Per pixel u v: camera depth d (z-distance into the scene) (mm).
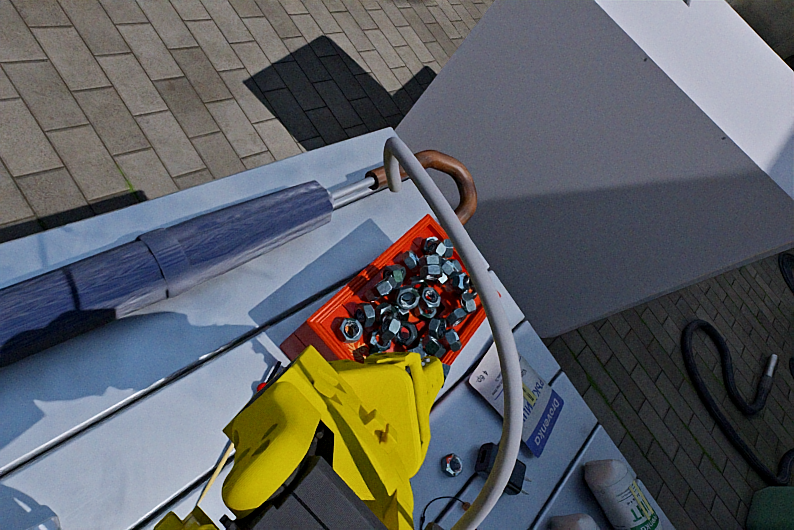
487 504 110
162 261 333
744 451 1845
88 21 1254
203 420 348
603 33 843
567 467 499
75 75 1170
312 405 141
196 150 1247
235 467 116
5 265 329
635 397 1700
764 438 1992
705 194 940
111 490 305
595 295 1237
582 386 1588
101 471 306
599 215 1081
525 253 1258
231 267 383
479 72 997
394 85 1790
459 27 2233
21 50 1131
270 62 1520
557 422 519
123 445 317
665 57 875
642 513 464
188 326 371
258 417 133
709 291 2327
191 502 323
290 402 132
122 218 381
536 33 895
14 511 280
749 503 1755
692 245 1021
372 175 495
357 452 142
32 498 286
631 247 1095
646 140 926
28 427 298
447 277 437
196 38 1411
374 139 569
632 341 1837
